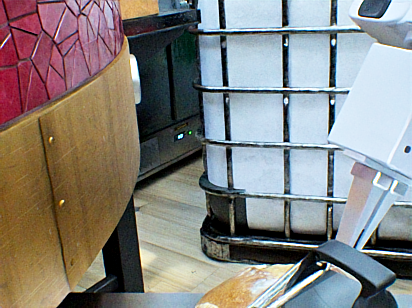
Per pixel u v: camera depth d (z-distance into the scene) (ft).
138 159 2.740
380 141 1.330
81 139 1.817
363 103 1.395
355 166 1.454
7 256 1.440
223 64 6.284
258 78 6.309
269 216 6.917
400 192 1.496
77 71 1.829
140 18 3.876
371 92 1.387
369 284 0.670
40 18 1.580
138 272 3.975
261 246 6.979
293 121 6.375
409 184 1.528
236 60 6.306
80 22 1.857
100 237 1.987
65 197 1.702
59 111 1.662
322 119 6.270
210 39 6.346
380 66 1.390
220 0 6.031
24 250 1.509
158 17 3.947
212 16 6.229
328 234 6.689
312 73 6.114
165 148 9.970
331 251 0.723
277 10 5.979
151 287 6.815
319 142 6.378
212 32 6.156
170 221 8.487
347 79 6.030
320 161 6.458
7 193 1.427
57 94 1.687
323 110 6.229
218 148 6.807
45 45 1.610
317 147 6.287
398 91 1.334
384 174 1.418
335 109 6.187
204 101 6.784
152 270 7.185
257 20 6.076
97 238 1.959
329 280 0.807
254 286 1.483
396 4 1.469
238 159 6.747
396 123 1.313
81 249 1.829
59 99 1.705
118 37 2.446
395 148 1.301
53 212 1.643
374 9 1.531
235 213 7.027
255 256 7.359
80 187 1.812
